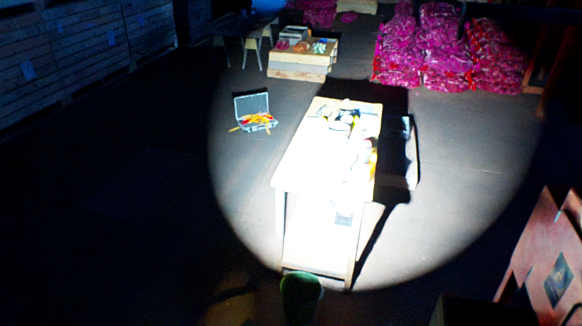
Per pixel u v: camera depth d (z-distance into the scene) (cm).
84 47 550.8
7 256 296.1
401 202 366.9
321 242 288.0
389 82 622.8
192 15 809.7
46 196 361.8
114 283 277.0
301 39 660.9
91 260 295.2
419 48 639.1
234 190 377.1
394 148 426.3
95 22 564.2
